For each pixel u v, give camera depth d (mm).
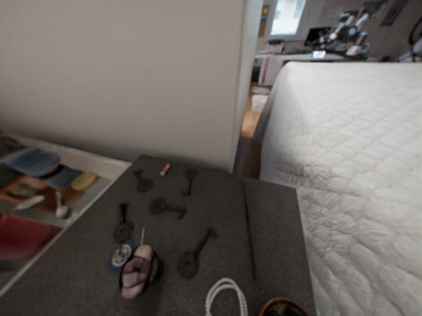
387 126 402
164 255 271
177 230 304
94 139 644
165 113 392
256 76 3810
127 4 229
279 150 685
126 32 262
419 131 374
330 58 1703
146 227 312
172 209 333
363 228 196
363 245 190
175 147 507
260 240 280
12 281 265
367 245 185
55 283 249
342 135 393
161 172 417
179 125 413
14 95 548
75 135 669
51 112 567
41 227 324
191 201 354
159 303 223
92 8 248
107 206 357
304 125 493
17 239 280
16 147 684
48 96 489
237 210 329
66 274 258
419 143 342
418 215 158
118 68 325
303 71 841
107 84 371
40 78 429
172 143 493
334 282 227
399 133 376
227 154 453
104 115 480
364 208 206
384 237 169
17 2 276
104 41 286
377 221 183
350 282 200
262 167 1156
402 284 144
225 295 225
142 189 379
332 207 270
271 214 318
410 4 2414
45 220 357
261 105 2440
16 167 416
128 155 672
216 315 210
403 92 558
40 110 580
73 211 371
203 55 255
